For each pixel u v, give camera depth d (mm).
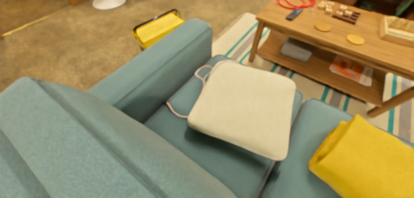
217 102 591
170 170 214
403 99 948
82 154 195
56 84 294
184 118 675
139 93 586
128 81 567
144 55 642
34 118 225
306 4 1194
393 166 431
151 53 648
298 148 600
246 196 520
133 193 171
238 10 1980
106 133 231
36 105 234
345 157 441
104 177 180
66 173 187
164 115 680
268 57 1310
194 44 729
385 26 967
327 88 1293
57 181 184
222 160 571
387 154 443
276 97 605
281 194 514
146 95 616
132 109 591
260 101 591
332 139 532
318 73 1210
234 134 538
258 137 521
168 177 204
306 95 1255
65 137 207
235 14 1929
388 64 856
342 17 1058
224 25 1800
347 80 1171
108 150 208
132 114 606
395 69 881
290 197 504
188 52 715
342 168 438
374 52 894
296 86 1305
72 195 176
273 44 1402
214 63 857
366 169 422
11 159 236
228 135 544
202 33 753
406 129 1094
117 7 2028
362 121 502
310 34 988
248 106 570
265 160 582
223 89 617
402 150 449
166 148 283
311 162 552
